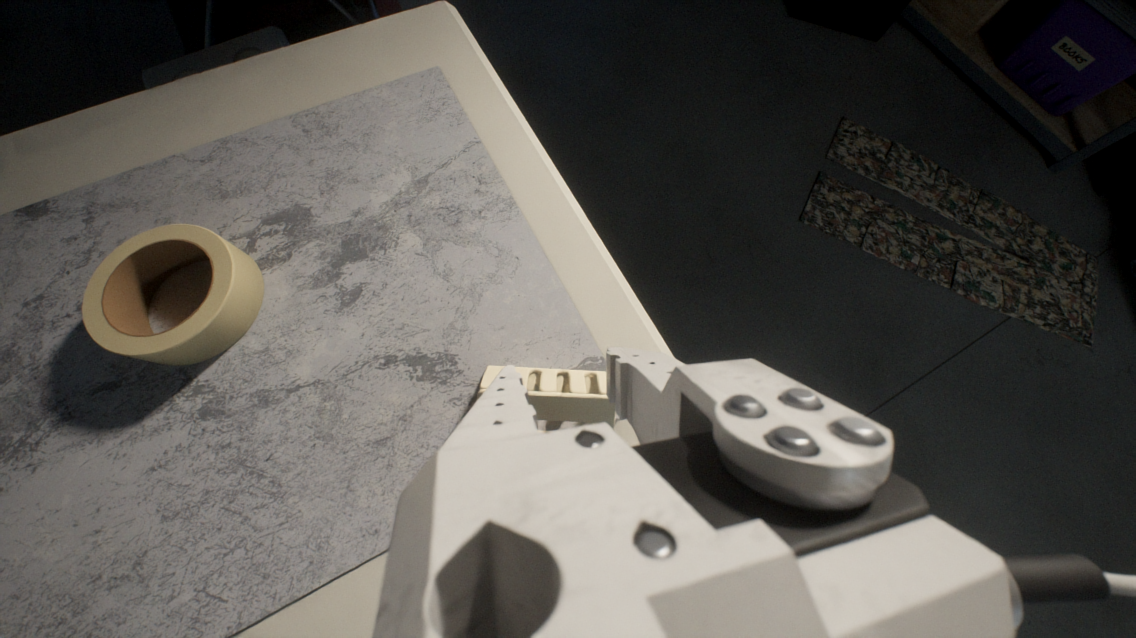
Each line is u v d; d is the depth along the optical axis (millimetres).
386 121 397
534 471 52
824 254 1366
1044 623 1018
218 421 295
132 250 300
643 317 346
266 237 348
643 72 1616
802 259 1355
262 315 324
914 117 1608
